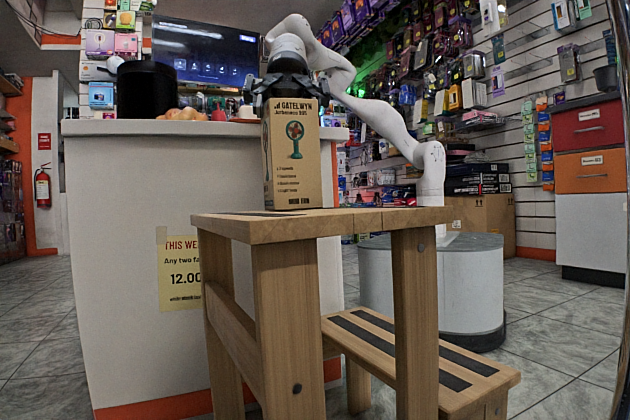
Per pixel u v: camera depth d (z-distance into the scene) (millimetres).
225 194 676
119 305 594
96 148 576
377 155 3513
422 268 329
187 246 646
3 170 3107
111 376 586
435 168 1111
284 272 258
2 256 2818
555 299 1294
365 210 313
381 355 481
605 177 1328
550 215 2001
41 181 3365
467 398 357
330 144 774
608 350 818
